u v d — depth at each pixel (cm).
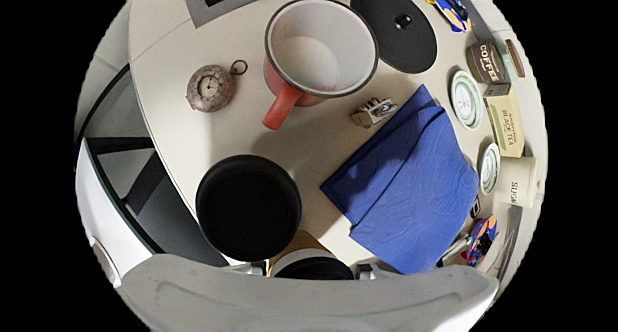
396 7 24.9
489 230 30.1
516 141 26.1
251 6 20.9
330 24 18.7
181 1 18.3
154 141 19.4
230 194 11.8
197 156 20.8
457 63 28.9
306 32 21.4
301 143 23.3
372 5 23.9
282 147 22.9
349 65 20.8
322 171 24.0
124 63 75.8
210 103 19.4
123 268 23.5
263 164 12.5
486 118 31.7
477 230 29.4
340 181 23.9
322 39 22.2
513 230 30.7
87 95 54.7
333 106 23.9
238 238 11.9
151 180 76.3
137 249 25.0
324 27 19.6
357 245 25.7
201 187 11.7
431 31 26.6
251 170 11.9
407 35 25.4
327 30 20.0
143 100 18.6
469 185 26.1
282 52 21.9
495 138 32.4
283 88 15.6
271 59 14.2
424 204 26.8
